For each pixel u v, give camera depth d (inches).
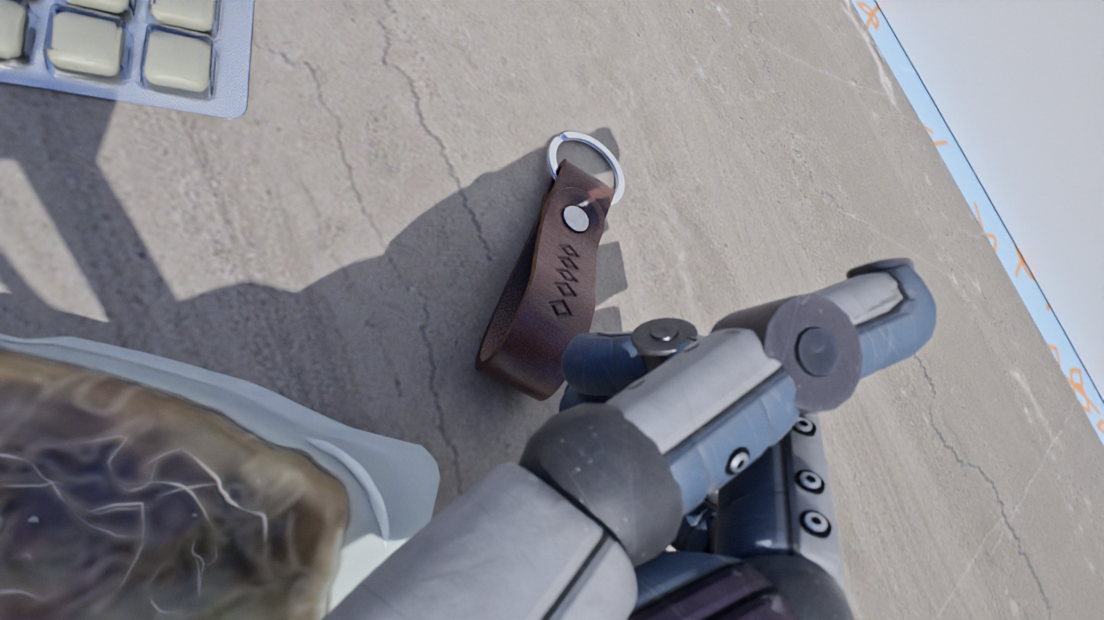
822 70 12.20
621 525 2.33
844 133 11.90
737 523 2.77
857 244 11.03
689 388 2.62
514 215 7.76
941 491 10.13
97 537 4.22
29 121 5.57
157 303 5.64
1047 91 12.44
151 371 5.46
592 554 2.18
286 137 6.67
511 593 2.04
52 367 4.64
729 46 10.97
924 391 10.70
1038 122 12.76
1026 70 12.57
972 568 9.94
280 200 6.44
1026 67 12.55
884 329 2.97
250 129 6.51
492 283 7.33
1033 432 12.00
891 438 9.92
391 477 6.16
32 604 3.97
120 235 5.65
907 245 11.80
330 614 2.24
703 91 10.25
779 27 11.92
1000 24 12.61
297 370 6.04
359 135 7.08
